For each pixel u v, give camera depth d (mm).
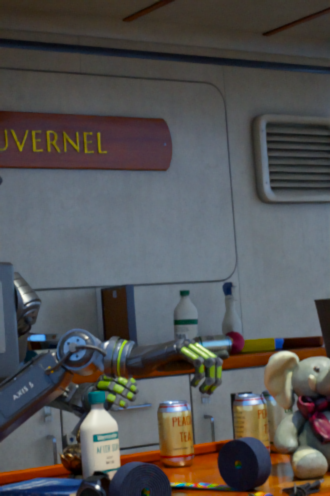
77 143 4087
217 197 4437
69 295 4042
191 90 4416
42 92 4052
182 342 1820
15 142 3955
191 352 1801
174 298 4288
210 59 4487
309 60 4777
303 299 4637
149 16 4211
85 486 1678
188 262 4332
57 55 4107
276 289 4564
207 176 4419
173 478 2085
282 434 2024
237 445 1870
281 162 4592
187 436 2245
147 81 4306
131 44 4288
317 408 2057
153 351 1817
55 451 3282
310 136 4715
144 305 4212
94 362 1845
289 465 2149
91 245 4104
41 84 4052
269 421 2361
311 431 2037
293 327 4594
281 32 4590
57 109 4079
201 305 4354
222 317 4403
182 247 4323
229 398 3689
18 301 2385
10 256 3922
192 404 3609
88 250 4095
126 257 4181
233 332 3858
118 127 4195
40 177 4015
